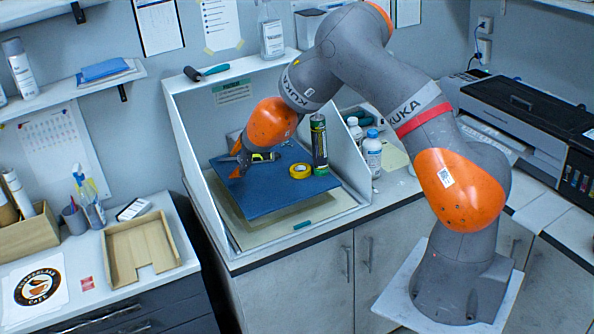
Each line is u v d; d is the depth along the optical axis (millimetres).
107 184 1674
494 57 2033
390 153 1752
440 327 1034
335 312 1675
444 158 845
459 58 2191
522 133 1471
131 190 1740
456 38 2118
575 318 1249
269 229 1425
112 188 1699
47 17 1222
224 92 1667
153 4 1439
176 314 1475
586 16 1498
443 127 857
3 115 1210
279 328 1571
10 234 1437
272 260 1356
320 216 1452
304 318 1607
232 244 1372
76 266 1437
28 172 1501
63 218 1659
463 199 826
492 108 1571
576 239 1215
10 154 1441
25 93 1279
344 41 843
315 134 1394
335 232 1421
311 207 1497
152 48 1513
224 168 1595
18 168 1477
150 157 1712
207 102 1656
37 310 1271
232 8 1573
